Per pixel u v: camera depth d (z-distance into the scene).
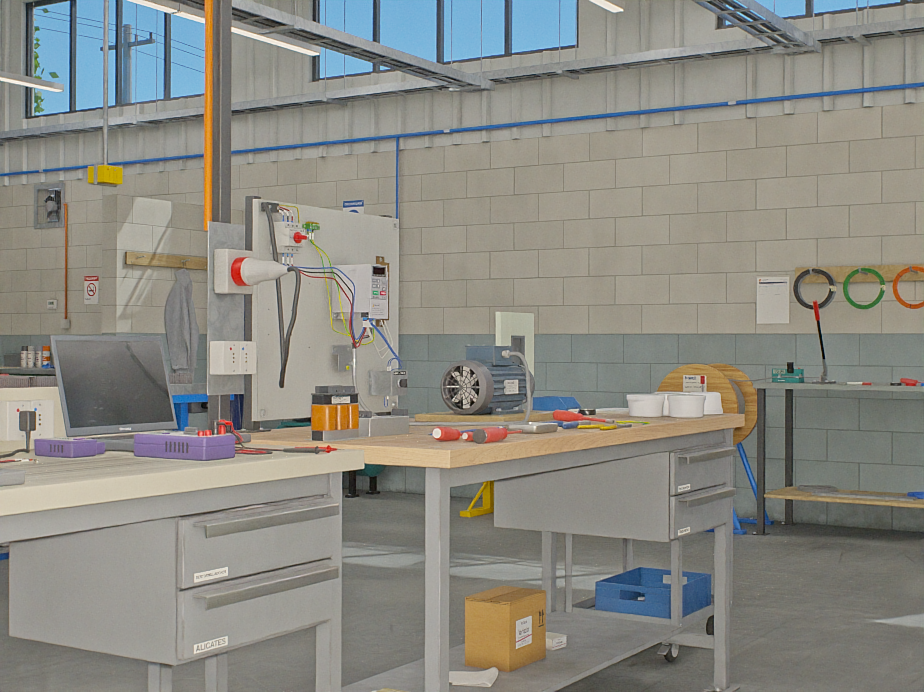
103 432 2.905
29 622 2.614
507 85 9.570
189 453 2.546
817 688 4.353
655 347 8.945
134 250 9.705
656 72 8.953
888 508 8.120
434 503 2.873
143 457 2.610
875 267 8.150
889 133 8.130
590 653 4.027
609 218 9.133
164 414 3.073
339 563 2.809
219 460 2.549
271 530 2.607
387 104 10.133
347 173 10.331
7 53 12.435
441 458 2.835
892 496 7.680
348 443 2.997
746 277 8.609
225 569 2.493
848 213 8.260
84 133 11.899
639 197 9.014
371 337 3.604
